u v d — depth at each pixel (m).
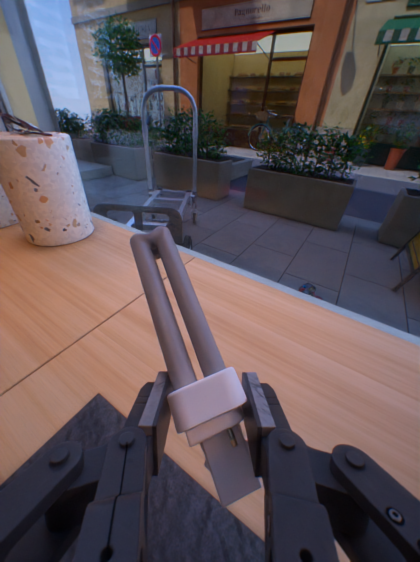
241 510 0.202
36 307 0.394
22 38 0.829
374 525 0.065
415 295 1.374
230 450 0.092
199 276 0.494
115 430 0.247
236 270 0.698
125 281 0.466
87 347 0.333
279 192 2.230
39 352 0.322
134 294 0.435
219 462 0.090
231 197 2.826
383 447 0.248
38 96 0.932
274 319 0.400
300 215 2.225
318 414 0.273
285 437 0.071
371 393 0.298
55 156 0.479
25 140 0.433
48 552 0.059
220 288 0.463
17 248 0.551
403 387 0.306
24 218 0.521
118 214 2.186
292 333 0.376
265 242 1.854
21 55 0.844
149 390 0.103
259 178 2.272
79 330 0.358
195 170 1.782
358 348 0.357
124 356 0.325
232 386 0.093
